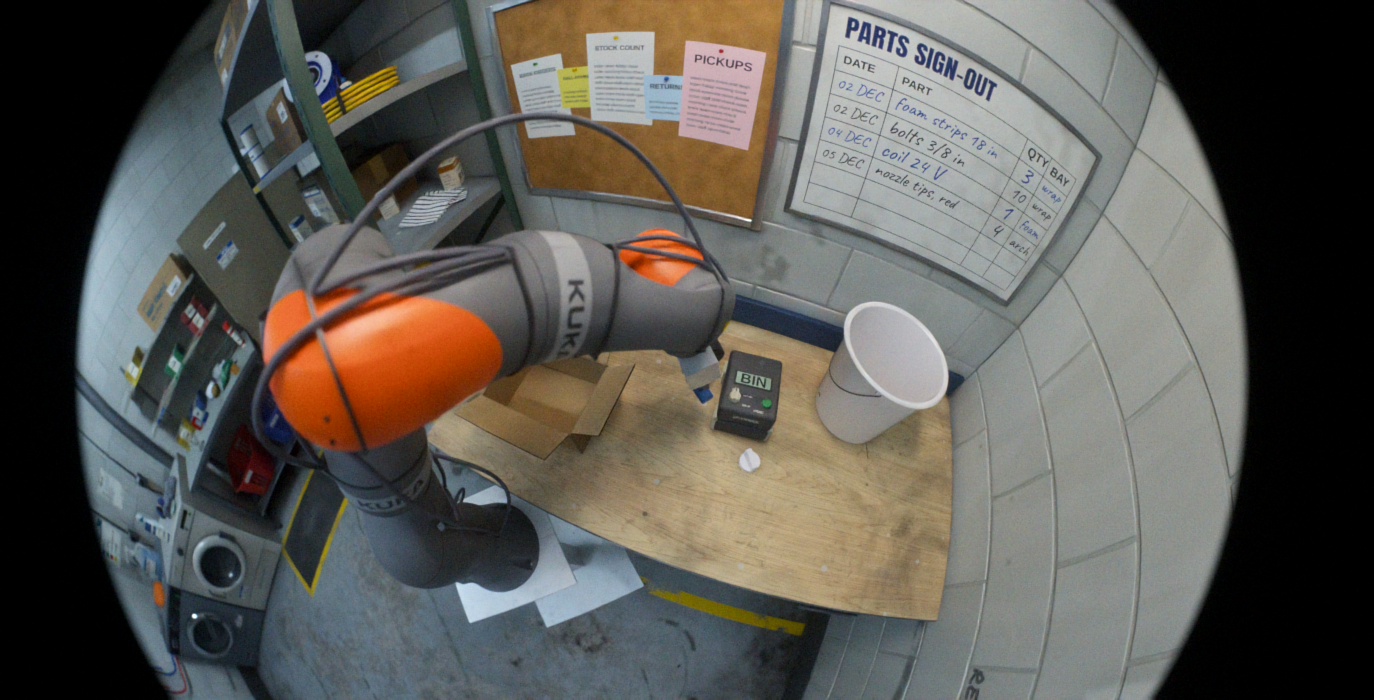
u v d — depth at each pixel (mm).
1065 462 319
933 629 508
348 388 137
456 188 779
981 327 626
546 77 533
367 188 676
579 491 725
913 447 754
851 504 689
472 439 789
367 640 1009
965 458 684
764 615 1243
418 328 172
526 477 740
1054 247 355
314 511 1365
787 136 523
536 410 830
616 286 311
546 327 275
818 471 738
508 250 234
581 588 1315
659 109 551
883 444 765
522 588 690
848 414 689
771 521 682
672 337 377
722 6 334
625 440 792
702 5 341
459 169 788
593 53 468
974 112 288
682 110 539
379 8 308
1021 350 531
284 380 111
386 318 157
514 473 744
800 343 941
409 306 170
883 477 718
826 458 755
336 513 1388
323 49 369
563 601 1277
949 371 778
